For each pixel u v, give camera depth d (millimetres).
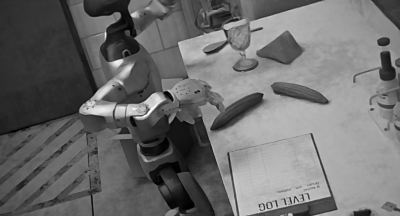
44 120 4168
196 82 1922
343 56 2257
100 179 3594
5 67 3969
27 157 3915
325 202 1719
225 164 1940
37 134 4092
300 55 2322
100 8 2016
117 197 3443
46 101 4110
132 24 2081
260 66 2322
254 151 1950
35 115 4142
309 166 1843
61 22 3896
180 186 2243
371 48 2258
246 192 1816
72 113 4187
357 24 2406
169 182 2253
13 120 4134
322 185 1771
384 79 1855
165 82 3623
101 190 3516
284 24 2522
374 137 1886
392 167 1770
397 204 1658
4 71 3979
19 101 4082
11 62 3960
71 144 3922
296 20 2527
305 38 2407
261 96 2142
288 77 2229
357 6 2460
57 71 4032
